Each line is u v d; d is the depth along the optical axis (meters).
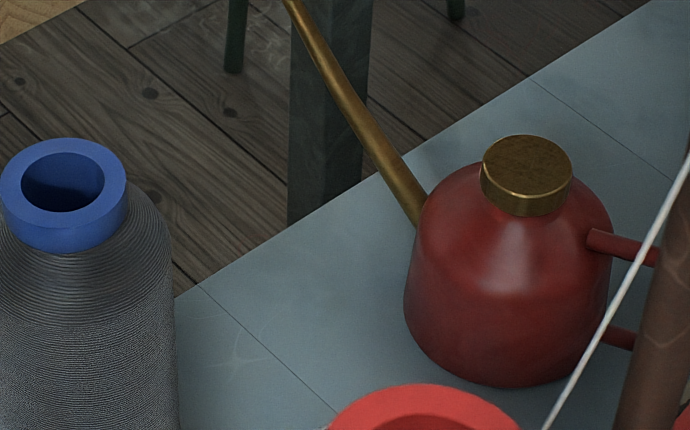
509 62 2.005
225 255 1.801
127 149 1.903
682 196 0.313
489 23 2.050
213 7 2.063
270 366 0.682
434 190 0.673
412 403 0.285
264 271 0.715
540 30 2.043
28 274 0.501
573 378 0.285
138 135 1.917
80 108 1.945
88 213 0.493
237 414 0.667
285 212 1.843
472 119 0.777
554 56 2.013
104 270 0.502
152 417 0.556
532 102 0.785
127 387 0.534
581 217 0.652
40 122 1.929
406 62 2.003
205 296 0.706
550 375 0.672
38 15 0.872
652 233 0.260
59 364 0.517
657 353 0.342
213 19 2.049
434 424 0.286
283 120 1.936
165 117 1.937
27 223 0.491
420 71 1.993
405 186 0.675
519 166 0.638
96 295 0.501
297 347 0.689
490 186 0.634
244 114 1.942
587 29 2.045
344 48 1.168
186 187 1.865
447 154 0.762
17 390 0.536
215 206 1.847
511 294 0.639
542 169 0.637
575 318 0.655
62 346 0.511
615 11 2.067
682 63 0.803
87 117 1.936
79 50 2.010
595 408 0.670
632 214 0.739
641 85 0.793
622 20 0.823
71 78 1.978
